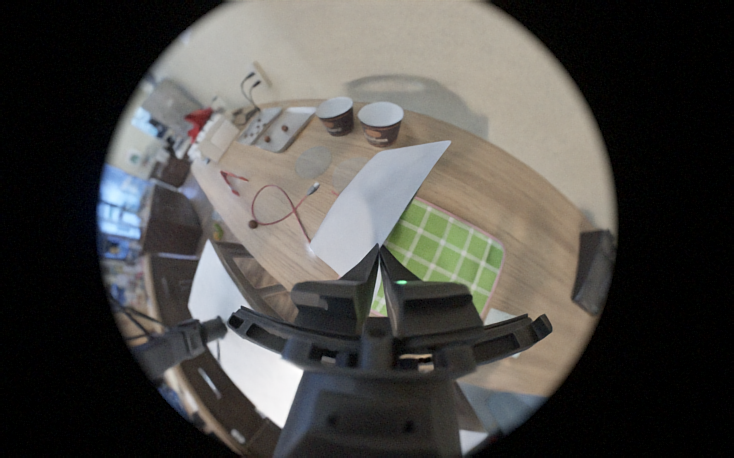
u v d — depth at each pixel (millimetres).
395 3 76
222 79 365
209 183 421
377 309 209
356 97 342
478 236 203
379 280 133
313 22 137
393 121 267
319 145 322
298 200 292
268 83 360
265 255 276
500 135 211
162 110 394
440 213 227
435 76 187
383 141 262
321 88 348
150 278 422
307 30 158
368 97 326
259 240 289
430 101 252
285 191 306
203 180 448
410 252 222
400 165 131
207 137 349
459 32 84
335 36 168
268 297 1129
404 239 229
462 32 82
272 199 309
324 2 90
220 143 412
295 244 268
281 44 200
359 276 74
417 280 65
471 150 246
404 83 239
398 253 225
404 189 106
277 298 1111
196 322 171
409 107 300
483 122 216
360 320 60
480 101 179
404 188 106
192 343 127
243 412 245
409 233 230
